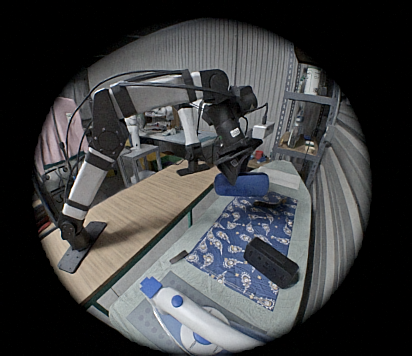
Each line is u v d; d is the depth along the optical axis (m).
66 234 0.344
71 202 0.321
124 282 1.107
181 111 0.725
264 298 0.320
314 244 0.623
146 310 0.296
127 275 1.160
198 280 0.364
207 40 1.847
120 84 0.238
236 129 0.349
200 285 0.353
